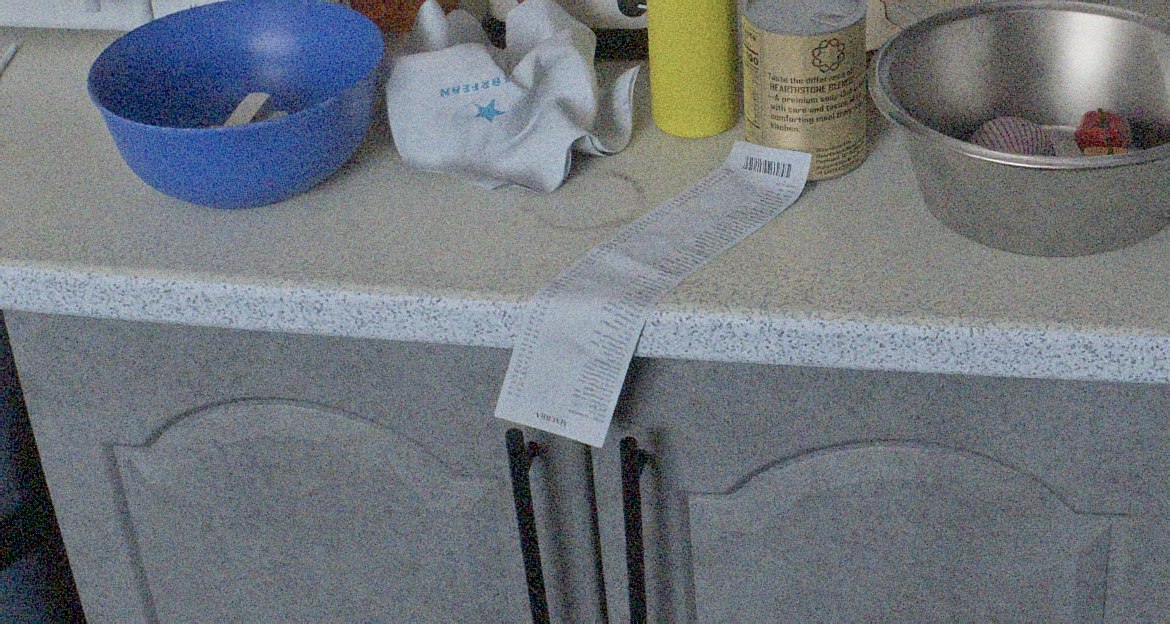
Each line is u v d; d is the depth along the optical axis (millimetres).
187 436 1301
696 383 1255
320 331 1207
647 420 1270
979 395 1252
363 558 1338
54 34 1492
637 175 1330
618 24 1462
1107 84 1388
